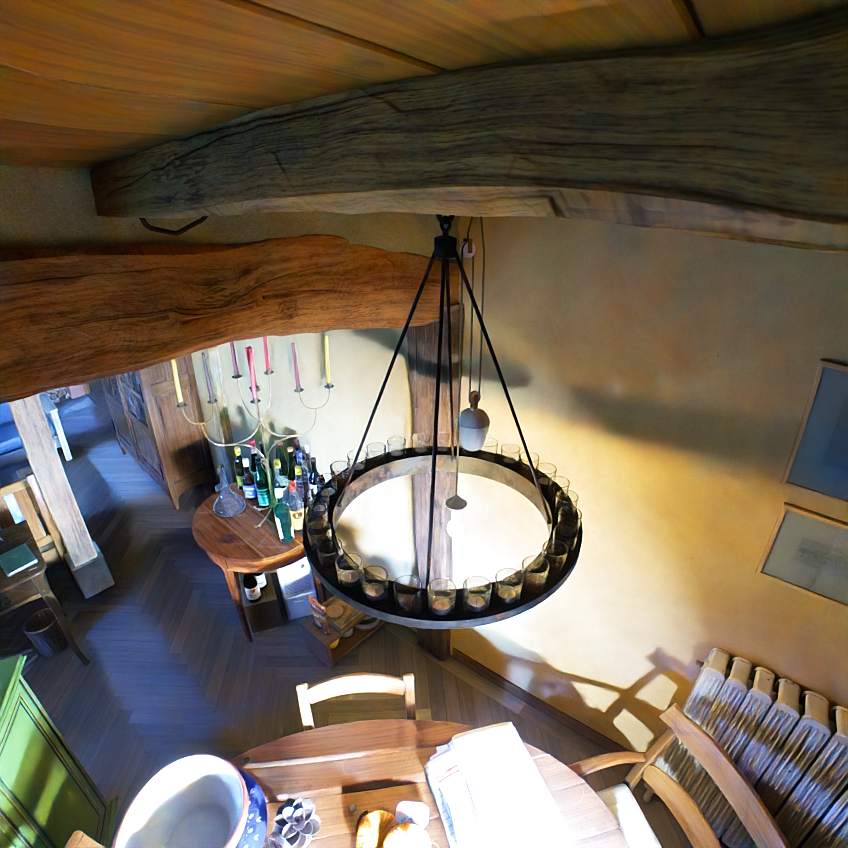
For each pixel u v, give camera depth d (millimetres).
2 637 2616
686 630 1652
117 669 2477
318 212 1340
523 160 316
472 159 340
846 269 1029
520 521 2035
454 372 1953
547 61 282
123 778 1953
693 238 1259
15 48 275
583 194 303
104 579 3029
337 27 249
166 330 1125
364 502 2747
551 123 293
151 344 1108
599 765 1480
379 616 964
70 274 925
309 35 258
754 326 1224
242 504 2807
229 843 1078
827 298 1076
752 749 1447
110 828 1675
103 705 2268
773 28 209
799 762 1352
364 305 1580
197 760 1279
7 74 324
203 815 1249
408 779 1393
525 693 2370
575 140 288
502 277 1721
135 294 1042
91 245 963
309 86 383
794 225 231
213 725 2226
